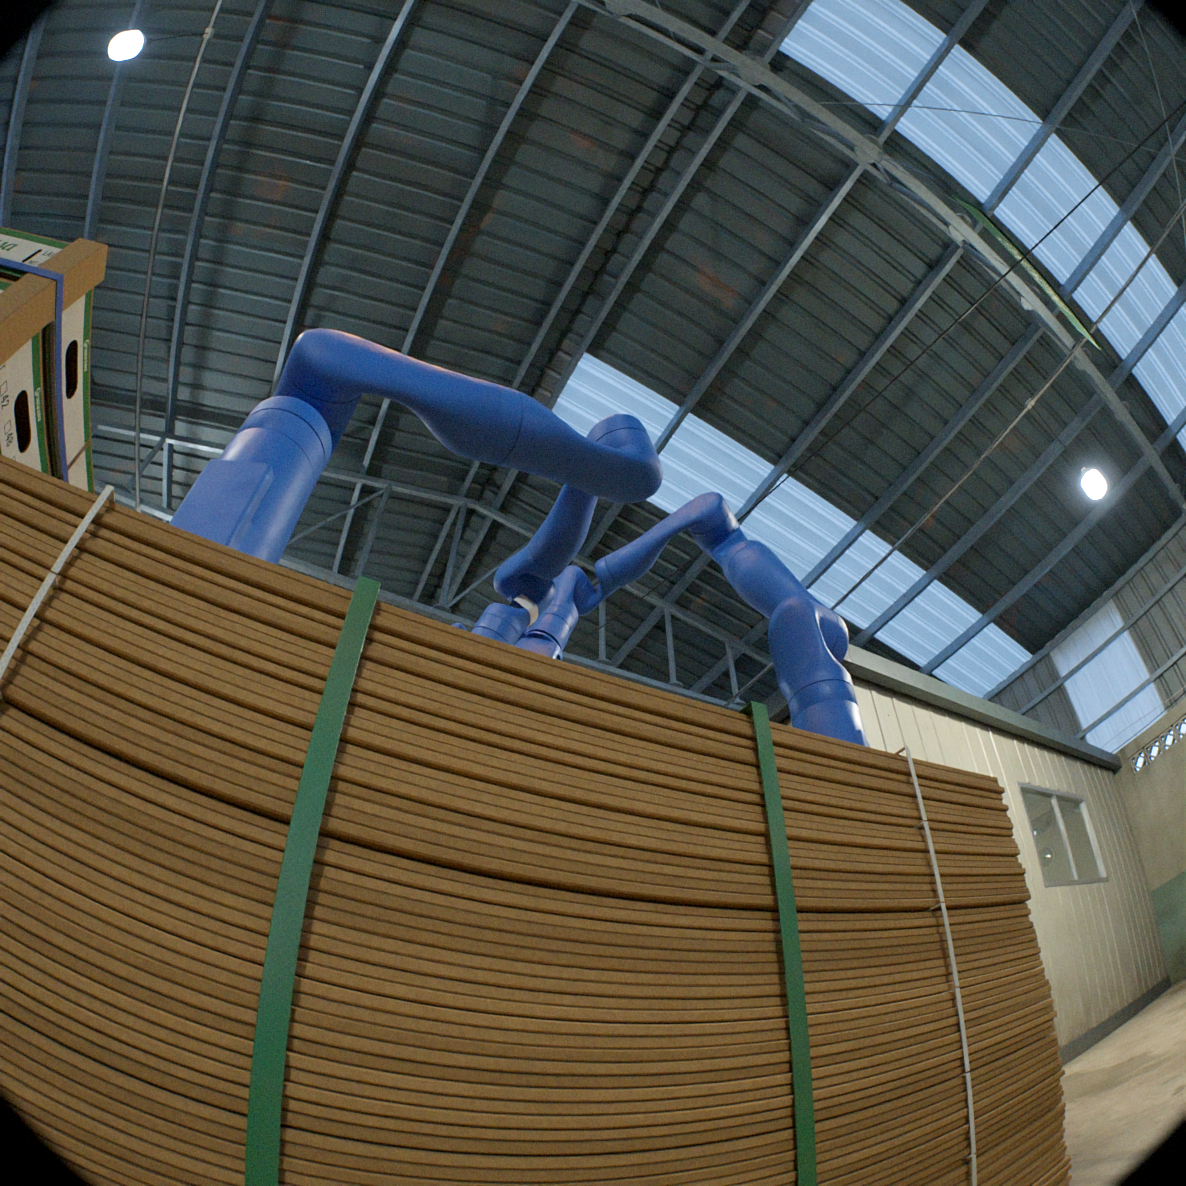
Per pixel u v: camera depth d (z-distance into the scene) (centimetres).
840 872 46.3
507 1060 26.5
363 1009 25.5
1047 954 262.2
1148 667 482.3
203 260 387.4
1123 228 339.3
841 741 56.7
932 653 666.1
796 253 427.3
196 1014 20.6
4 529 29.0
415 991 27.7
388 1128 21.5
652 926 37.1
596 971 33.0
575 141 388.6
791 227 425.5
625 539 646.2
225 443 523.8
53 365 53.1
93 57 219.0
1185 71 212.6
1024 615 610.8
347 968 27.0
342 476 559.0
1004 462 506.3
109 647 30.0
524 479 618.2
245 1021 21.7
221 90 289.3
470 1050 26.1
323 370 56.5
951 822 56.5
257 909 26.5
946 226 393.0
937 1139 30.3
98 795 25.1
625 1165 24.4
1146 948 319.8
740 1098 29.6
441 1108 23.7
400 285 453.7
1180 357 384.6
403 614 43.3
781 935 40.5
